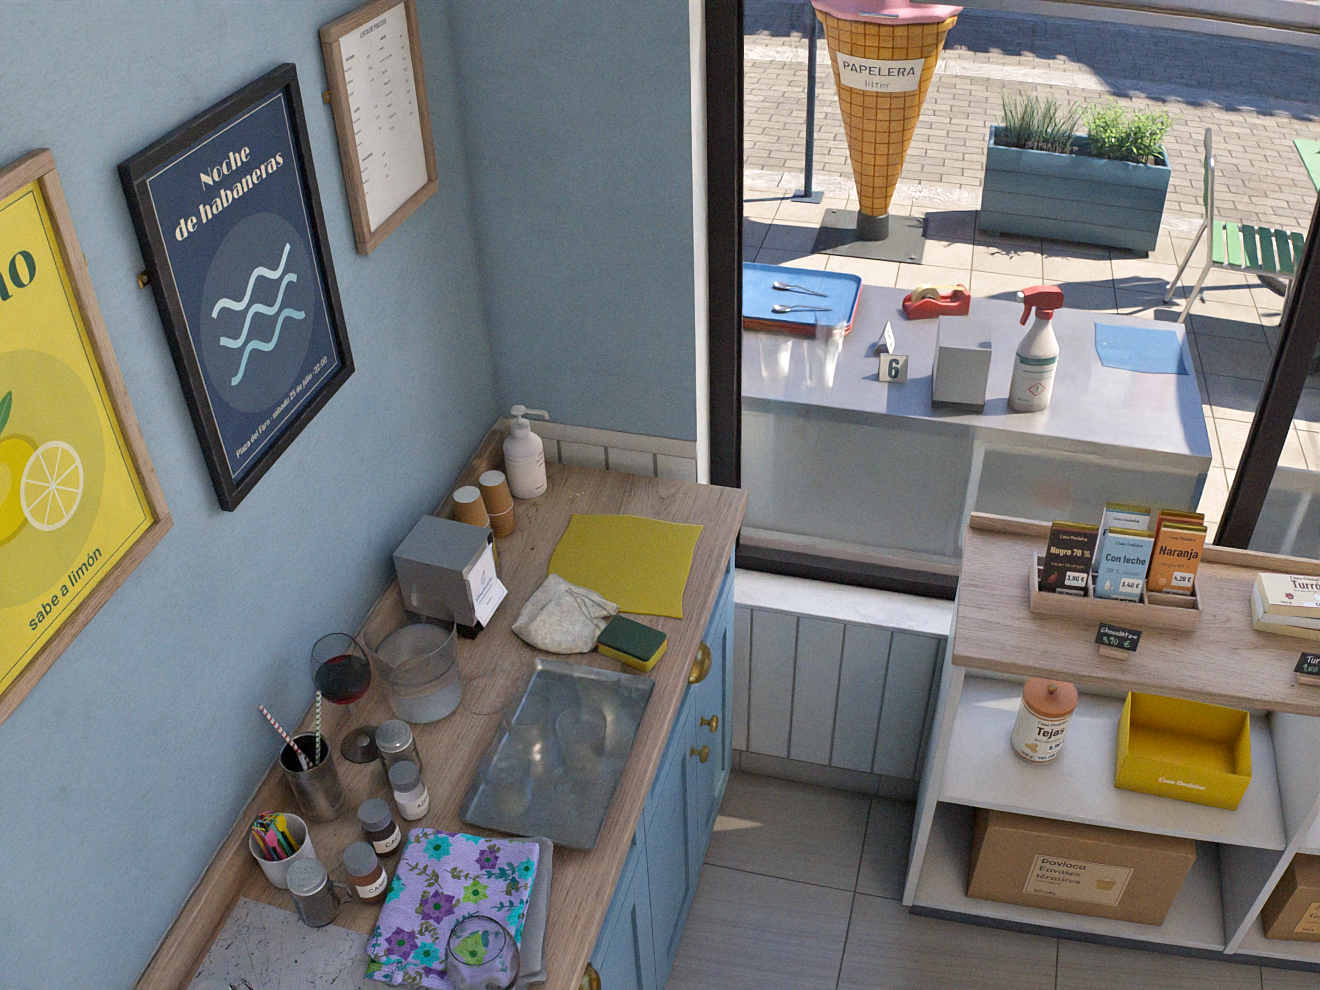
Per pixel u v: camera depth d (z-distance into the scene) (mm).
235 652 1422
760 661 2434
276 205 1360
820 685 2430
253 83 1269
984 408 2295
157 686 1266
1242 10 1469
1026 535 2034
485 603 1809
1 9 892
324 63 1426
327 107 1452
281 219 1376
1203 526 1785
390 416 1770
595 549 1978
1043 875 2158
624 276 1958
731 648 2313
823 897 2393
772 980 2236
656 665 1755
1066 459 2091
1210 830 1938
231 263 1288
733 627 2299
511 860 1442
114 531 1148
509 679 1738
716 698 2267
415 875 1422
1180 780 1967
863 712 2446
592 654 1777
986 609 1885
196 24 1161
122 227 1107
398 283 1731
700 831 2264
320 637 1639
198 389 1248
